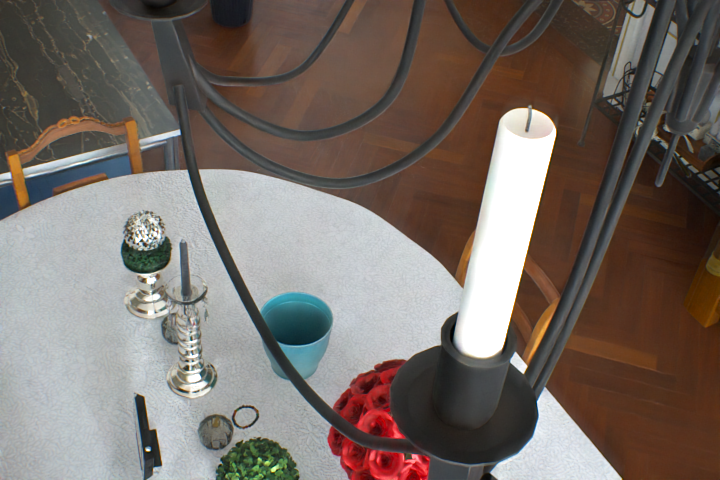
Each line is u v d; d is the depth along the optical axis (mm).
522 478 2366
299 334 2583
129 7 692
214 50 4852
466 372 430
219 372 2522
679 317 3812
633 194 4317
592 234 599
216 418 2312
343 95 4670
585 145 4541
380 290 2768
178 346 2420
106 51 3452
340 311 2702
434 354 487
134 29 4929
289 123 4485
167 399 2450
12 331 2564
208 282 2741
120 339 2573
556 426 2480
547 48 5100
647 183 4379
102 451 2330
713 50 736
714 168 4114
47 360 2506
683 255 4064
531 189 367
